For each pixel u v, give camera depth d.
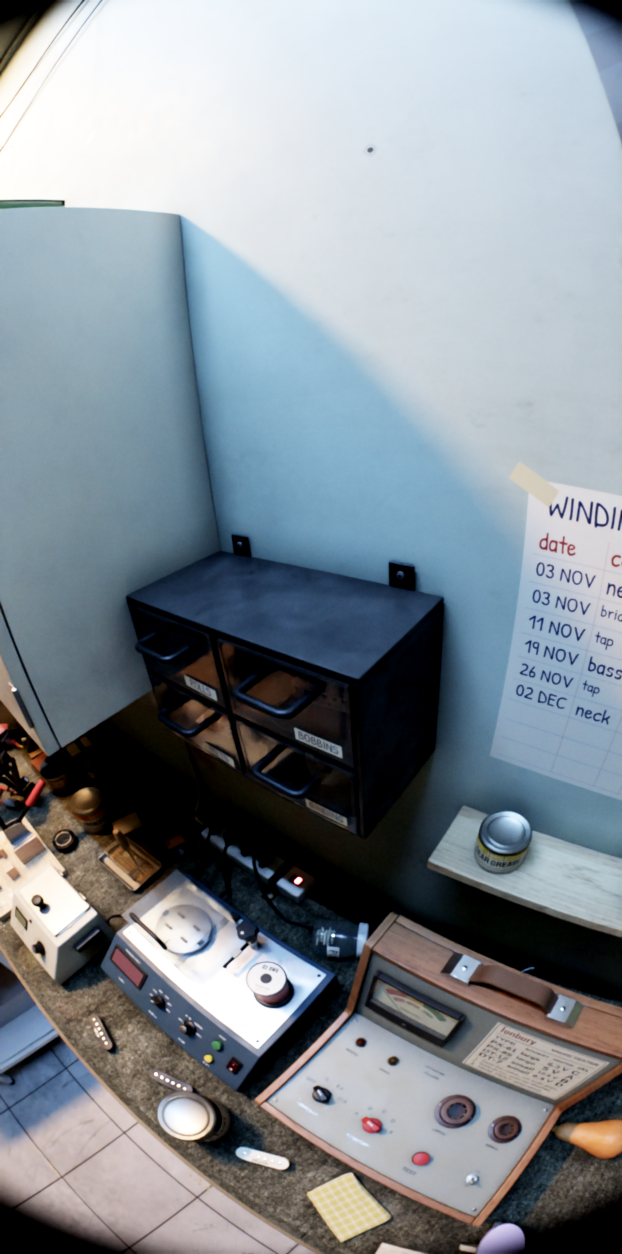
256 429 0.496
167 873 0.849
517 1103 0.333
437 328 0.334
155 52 0.282
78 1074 0.853
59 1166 0.515
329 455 0.455
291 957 0.601
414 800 0.595
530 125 0.192
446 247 0.293
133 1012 0.565
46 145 0.472
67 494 0.428
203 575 0.544
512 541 0.379
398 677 0.396
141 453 0.486
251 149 0.325
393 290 0.338
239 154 0.335
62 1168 0.512
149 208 0.433
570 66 0.136
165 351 0.471
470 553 0.409
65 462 0.417
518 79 0.167
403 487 0.422
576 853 0.444
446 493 0.399
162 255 0.420
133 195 0.435
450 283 0.308
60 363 0.379
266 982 0.512
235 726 0.484
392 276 0.332
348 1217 0.236
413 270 0.319
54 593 0.441
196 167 0.368
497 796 0.503
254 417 0.491
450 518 0.407
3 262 0.288
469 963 0.403
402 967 0.424
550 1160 0.264
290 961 0.595
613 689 0.367
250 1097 0.437
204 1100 0.378
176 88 0.311
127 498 0.487
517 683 0.430
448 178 0.257
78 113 0.399
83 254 0.349
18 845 0.813
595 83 0.137
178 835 0.911
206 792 1.022
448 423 0.369
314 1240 0.203
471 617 0.435
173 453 0.521
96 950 0.655
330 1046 0.464
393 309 0.347
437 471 0.395
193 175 0.376
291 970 0.580
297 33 0.212
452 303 0.316
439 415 0.370
